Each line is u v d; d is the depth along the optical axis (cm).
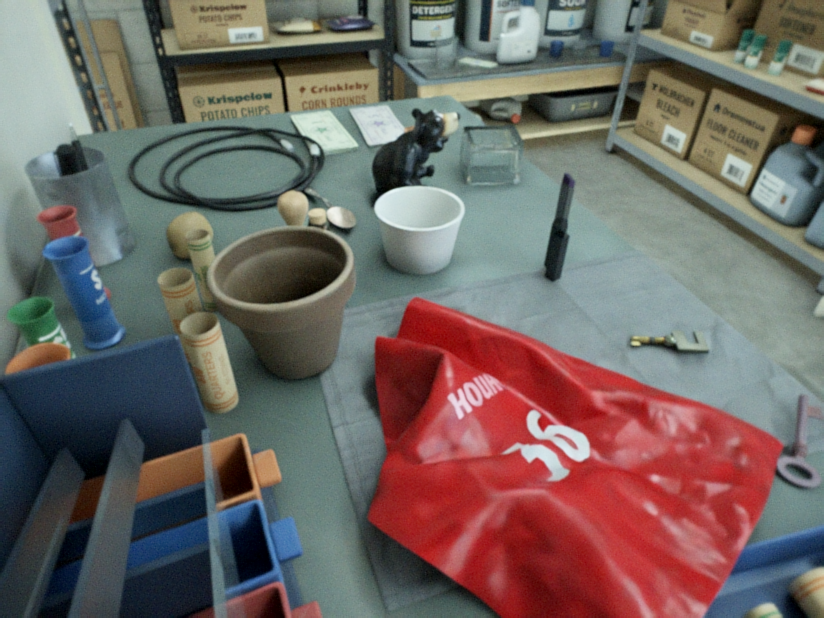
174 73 244.9
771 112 199.2
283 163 81.5
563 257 57.9
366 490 39.8
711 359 50.4
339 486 40.1
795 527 38.0
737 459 39.7
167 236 59.6
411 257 58.5
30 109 72.1
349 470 41.0
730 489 37.2
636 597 30.0
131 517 26.1
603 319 54.6
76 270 46.1
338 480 40.5
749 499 36.4
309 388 47.4
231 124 92.9
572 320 54.4
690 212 226.1
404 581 34.8
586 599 30.6
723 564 32.5
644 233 213.3
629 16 265.4
